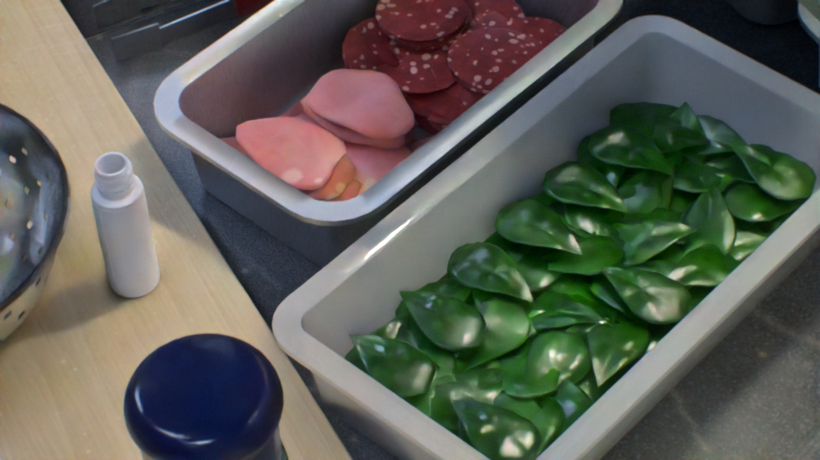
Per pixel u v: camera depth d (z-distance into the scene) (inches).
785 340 42.51
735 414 41.20
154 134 47.37
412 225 45.11
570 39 45.42
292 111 47.20
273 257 44.56
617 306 41.40
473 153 43.00
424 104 46.64
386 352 40.40
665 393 41.24
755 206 43.23
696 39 45.30
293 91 47.75
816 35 45.28
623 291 41.35
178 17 50.24
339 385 38.74
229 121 46.43
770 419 41.09
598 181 43.54
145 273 42.35
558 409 39.70
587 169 43.86
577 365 40.45
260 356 27.71
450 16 47.75
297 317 39.96
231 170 42.85
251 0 49.79
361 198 42.17
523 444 38.81
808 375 41.85
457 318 41.00
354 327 41.63
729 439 40.77
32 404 40.89
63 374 41.41
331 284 40.54
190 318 42.36
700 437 40.83
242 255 44.63
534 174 44.48
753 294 42.22
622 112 45.36
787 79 44.31
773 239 43.01
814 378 41.79
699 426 41.02
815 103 43.76
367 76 46.06
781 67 48.35
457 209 45.41
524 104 45.95
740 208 43.26
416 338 41.06
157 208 44.60
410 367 40.17
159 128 47.50
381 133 44.71
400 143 45.17
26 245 42.95
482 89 46.17
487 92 46.12
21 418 40.65
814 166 44.39
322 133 44.73
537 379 40.25
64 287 43.06
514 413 39.31
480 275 41.74
